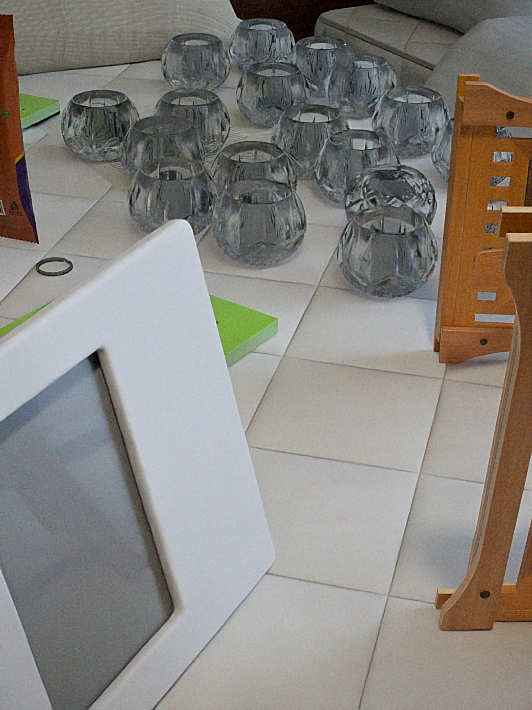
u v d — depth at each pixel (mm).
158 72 1458
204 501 612
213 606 620
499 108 768
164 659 585
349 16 2074
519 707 587
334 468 757
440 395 832
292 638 627
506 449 545
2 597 490
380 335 904
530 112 768
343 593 657
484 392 836
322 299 953
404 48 1931
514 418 533
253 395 830
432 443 782
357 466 759
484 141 787
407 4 2033
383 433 791
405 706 587
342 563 679
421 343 894
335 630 632
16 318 923
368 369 861
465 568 676
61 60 1439
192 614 604
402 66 1922
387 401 825
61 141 1252
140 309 564
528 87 1575
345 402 824
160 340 578
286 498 730
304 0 2180
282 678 603
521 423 535
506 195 805
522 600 627
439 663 612
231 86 1413
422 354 880
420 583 665
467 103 768
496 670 608
